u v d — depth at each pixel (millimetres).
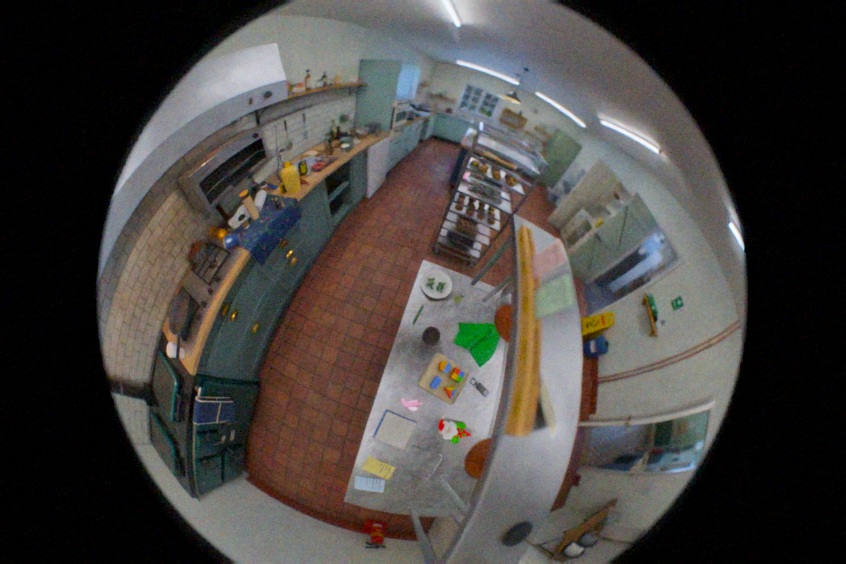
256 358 1129
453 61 1877
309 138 1306
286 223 1063
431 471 570
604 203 2225
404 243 2207
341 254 1966
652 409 698
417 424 662
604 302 2822
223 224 812
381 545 553
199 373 499
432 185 2931
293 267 1427
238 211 831
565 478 1199
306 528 458
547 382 338
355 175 1795
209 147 363
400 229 2296
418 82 2489
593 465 1269
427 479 549
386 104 1558
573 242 3076
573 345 398
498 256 763
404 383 729
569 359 376
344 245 2025
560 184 3990
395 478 531
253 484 599
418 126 2768
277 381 1268
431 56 1770
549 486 216
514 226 555
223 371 729
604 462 1275
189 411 316
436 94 3237
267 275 1098
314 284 1750
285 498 696
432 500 496
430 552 187
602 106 600
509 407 301
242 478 570
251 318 1013
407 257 2125
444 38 701
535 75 993
